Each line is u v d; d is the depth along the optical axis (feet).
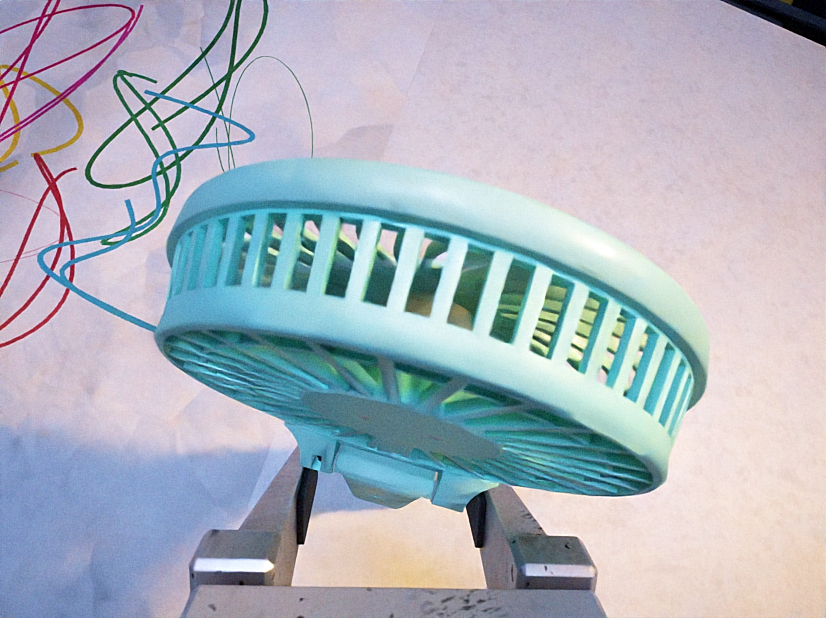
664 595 0.795
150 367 0.864
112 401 0.842
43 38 1.073
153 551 0.774
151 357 0.869
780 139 1.097
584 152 1.058
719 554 0.819
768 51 1.178
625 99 1.109
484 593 0.337
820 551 0.829
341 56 1.102
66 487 0.796
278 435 0.840
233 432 0.837
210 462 0.820
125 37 1.086
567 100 1.099
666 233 1.006
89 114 1.019
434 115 1.067
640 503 0.837
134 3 1.118
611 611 0.783
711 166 1.064
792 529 0.838
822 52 1.186
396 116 1.059
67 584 0.754
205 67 1.073
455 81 1.099
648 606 0.789
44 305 0.888
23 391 0.839
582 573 0.367
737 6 1.889
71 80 1.043
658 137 1.081
